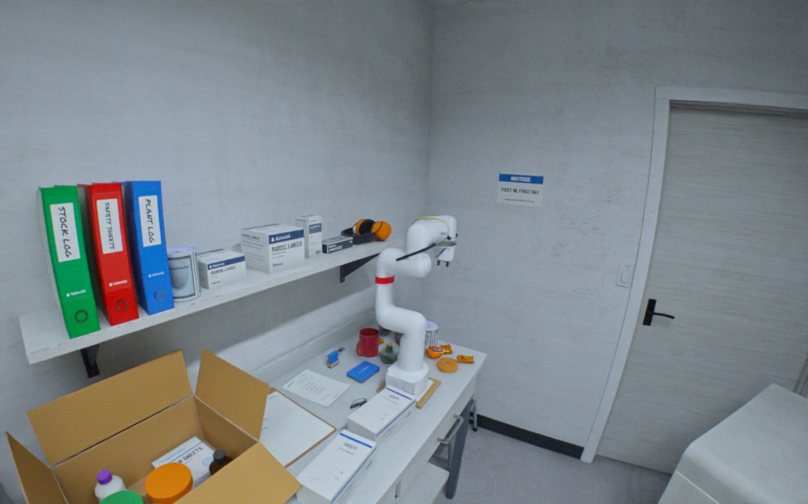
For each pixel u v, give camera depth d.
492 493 1.564
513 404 1.940
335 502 0.629
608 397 1.609
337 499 0.635
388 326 1.086
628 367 1.610
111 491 0.514
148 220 0.558
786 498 0.547
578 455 1.745
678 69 1.207
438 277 2.082
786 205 1.097
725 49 1.078
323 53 1.143
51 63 0.500
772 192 1.125
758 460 0.683
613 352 1.581
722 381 1.340
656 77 1.267
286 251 0.912
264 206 1.049
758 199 1.165
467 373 1.229
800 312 1.107
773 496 0.565
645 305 1.527
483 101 1.740
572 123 1.520
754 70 1.031
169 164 0.766
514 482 1.626
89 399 0.562
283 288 1.168
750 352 1.254
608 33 1.336
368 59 1.364
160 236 0.583
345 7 1.187
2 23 0.410
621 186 1.449
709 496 0.702
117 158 0.656
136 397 0.653
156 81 0.695
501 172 1.759
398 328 1.066
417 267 0.993
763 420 0.831
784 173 1.083
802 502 0.523
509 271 1.833
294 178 1.138
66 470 0.503
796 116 1.010
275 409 0.982
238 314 1.016
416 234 0.984
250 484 0.567
